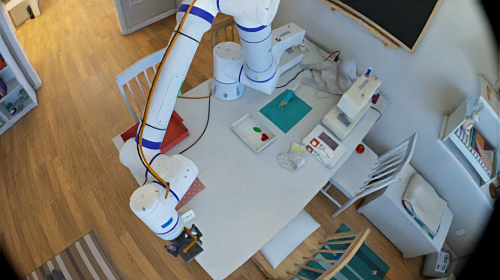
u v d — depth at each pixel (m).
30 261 1.208
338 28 1.525
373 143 1.815
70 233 1.460
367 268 1.459
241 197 1.066
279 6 1.826
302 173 1.149
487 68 0.743
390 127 1.592
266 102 1.386
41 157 1.798
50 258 1.288
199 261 0.885
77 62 2.561
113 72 2.471
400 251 1.520
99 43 2.779
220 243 0.939
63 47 2.748
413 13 1.000
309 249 1.183
